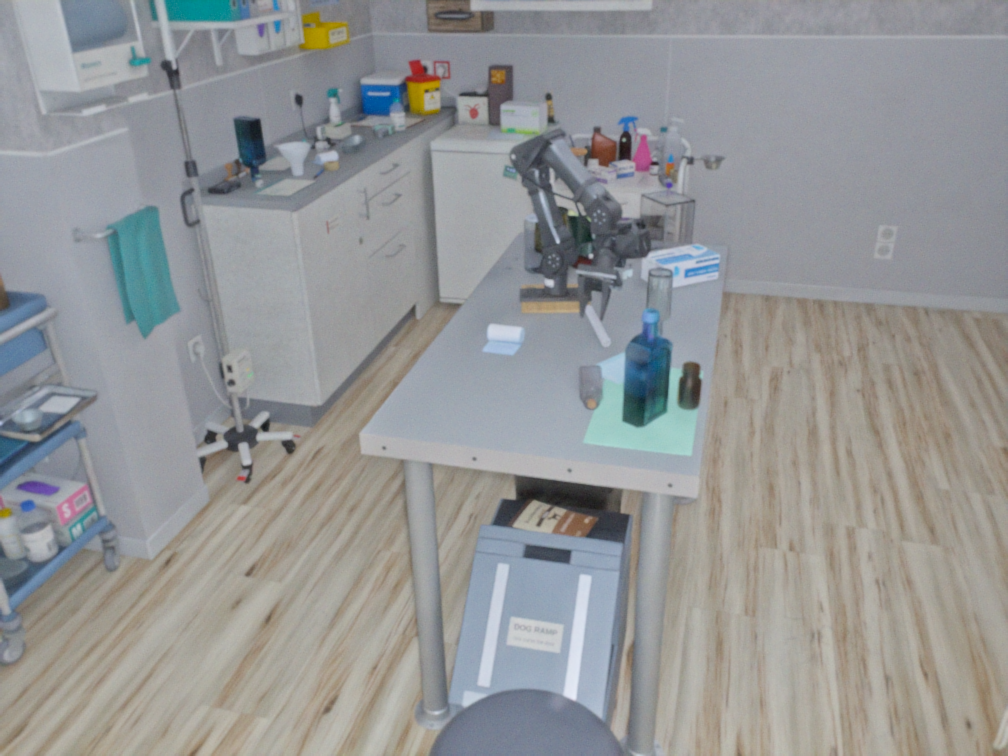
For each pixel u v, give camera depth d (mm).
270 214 3026
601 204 2060
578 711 1540
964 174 4025
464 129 4265
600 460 1600
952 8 3754
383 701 2197
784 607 2469
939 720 2118
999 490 2952
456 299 4383
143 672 2301
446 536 2783
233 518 2891
